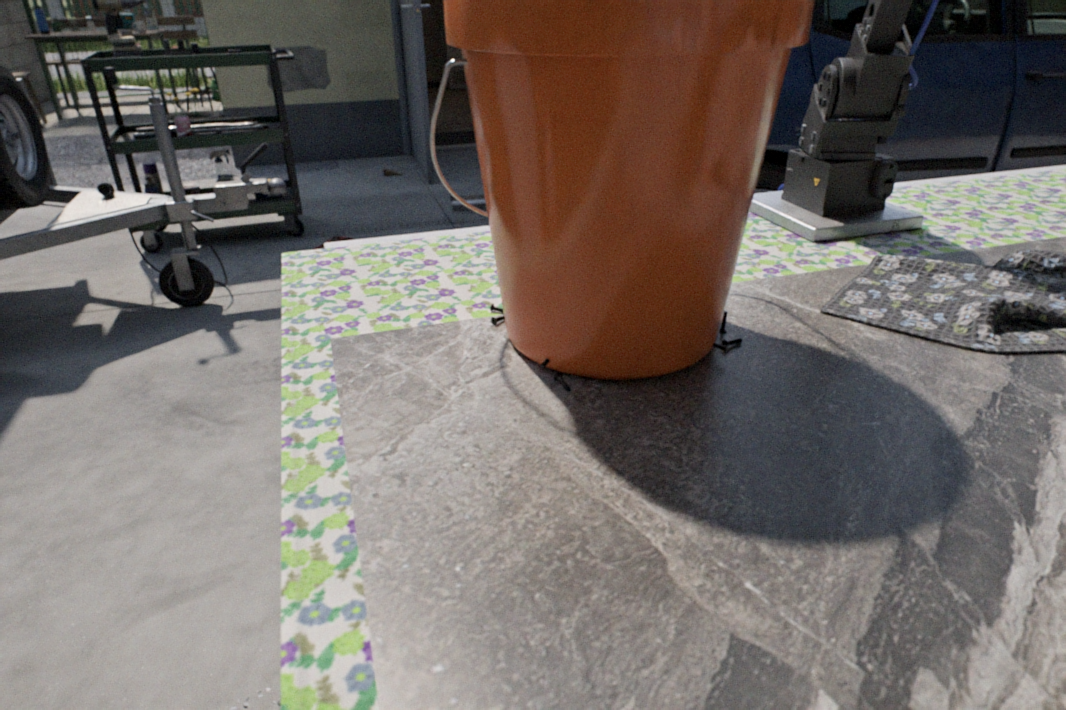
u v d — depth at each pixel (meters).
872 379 0.564
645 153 0.459
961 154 2.698
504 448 0.487
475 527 0.417
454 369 0.587
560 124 0.460
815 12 2.384
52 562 1.606
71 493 1.823
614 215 0.484
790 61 2.396
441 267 0.805
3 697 1.302
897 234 0.888
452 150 5.436
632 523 0.419
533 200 0.502
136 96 8.242
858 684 0.322
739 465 0.467
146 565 1.594
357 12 4.804
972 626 0.350
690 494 0.441
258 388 2.283
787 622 0.353
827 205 0.893
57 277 3.170
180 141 3.237
